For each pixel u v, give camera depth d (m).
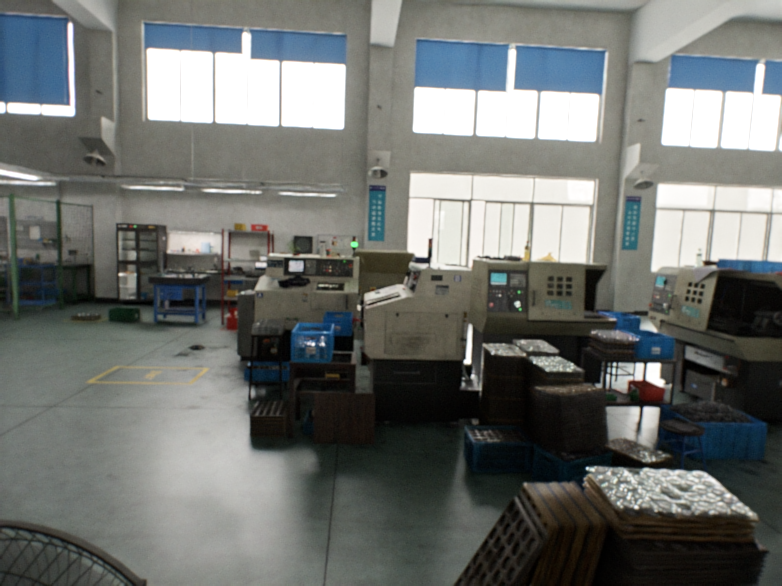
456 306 4.525
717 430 4.136
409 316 4.509
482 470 3.757
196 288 9.344
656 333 4.927
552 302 5.793
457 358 4.576
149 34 11.451
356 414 4.233
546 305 5.788
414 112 12.070
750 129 12.601
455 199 12.337
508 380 4.223
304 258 6.112
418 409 4.636
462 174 12.283
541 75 12.067
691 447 4.130
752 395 5.034
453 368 4.615
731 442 4.155
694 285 5.920
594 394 3.602
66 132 10.604
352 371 4.244
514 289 5.784
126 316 9.413
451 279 4.496
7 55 11.321
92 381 5.678
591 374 6.118
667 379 6.295
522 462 3.775
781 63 12.381
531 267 5.780
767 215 12.902
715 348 5.376
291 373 4.224
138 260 11.439
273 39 11.621
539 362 4.096
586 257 12.737
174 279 9.249
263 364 5.586
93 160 10.960
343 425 4.216
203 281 9.473
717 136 12.608
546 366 3.963
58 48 11.369
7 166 8.800
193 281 9.273
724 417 4.184
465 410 4.711
